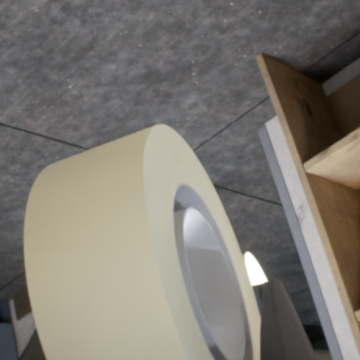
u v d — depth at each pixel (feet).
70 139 7.108
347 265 5.848
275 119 7.622
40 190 0.385
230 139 7.806
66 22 5.733
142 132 0.399
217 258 0.459
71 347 0.342
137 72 6.490
